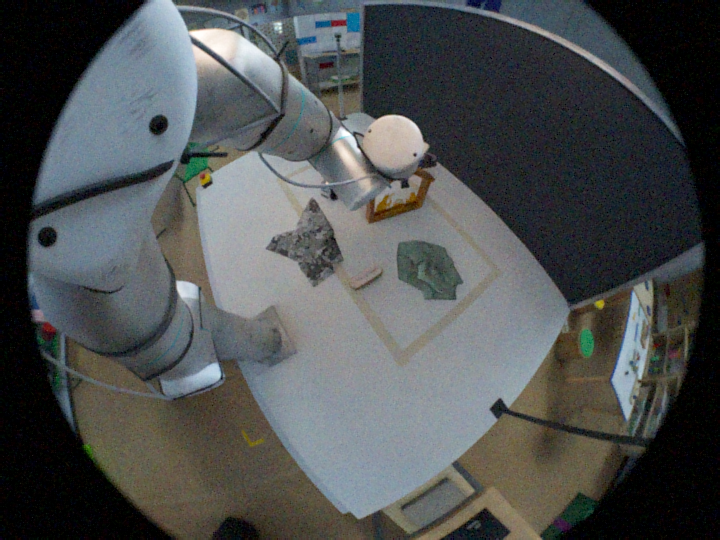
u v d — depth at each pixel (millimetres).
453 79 625
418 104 876
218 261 735
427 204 886
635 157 215
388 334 638
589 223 468
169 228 1791
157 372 115
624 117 189
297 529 631
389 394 552
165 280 107
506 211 818
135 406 875
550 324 639
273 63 116
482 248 793
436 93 745
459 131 790
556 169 502
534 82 377
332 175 332
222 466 834
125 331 65
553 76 309
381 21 618
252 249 764
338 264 744
